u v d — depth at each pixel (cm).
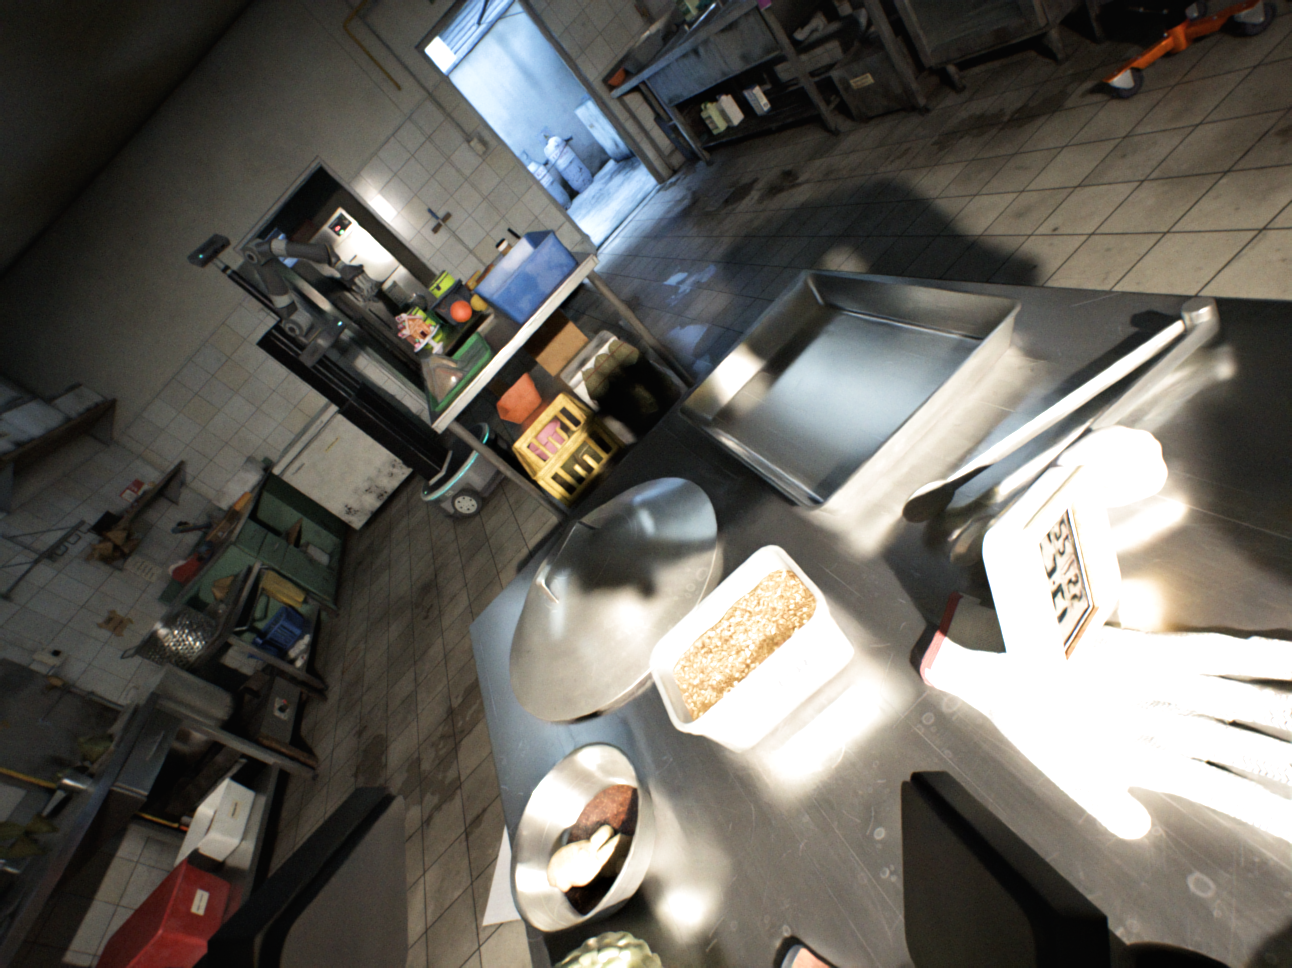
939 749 45.1
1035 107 246.4
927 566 54.9
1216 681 36.0
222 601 392.3
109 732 272.0
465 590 329.3
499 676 91.0
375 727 302.6
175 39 412.7
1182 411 48.2
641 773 62.3
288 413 556.1
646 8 532.2
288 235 782.7
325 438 512.8
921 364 71.2
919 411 60.7
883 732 48.6
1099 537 41.9
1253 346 47.8
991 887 8.1
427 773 247.4
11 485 380.3
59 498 425.4
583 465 273.5
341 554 541.0
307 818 292.2
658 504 83.0
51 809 246.2
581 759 61.8
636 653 71.0
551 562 80.3
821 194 333.5
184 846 271.9
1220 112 181.1
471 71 829.4
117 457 508.1
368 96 498.1
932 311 72.4
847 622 57.0
